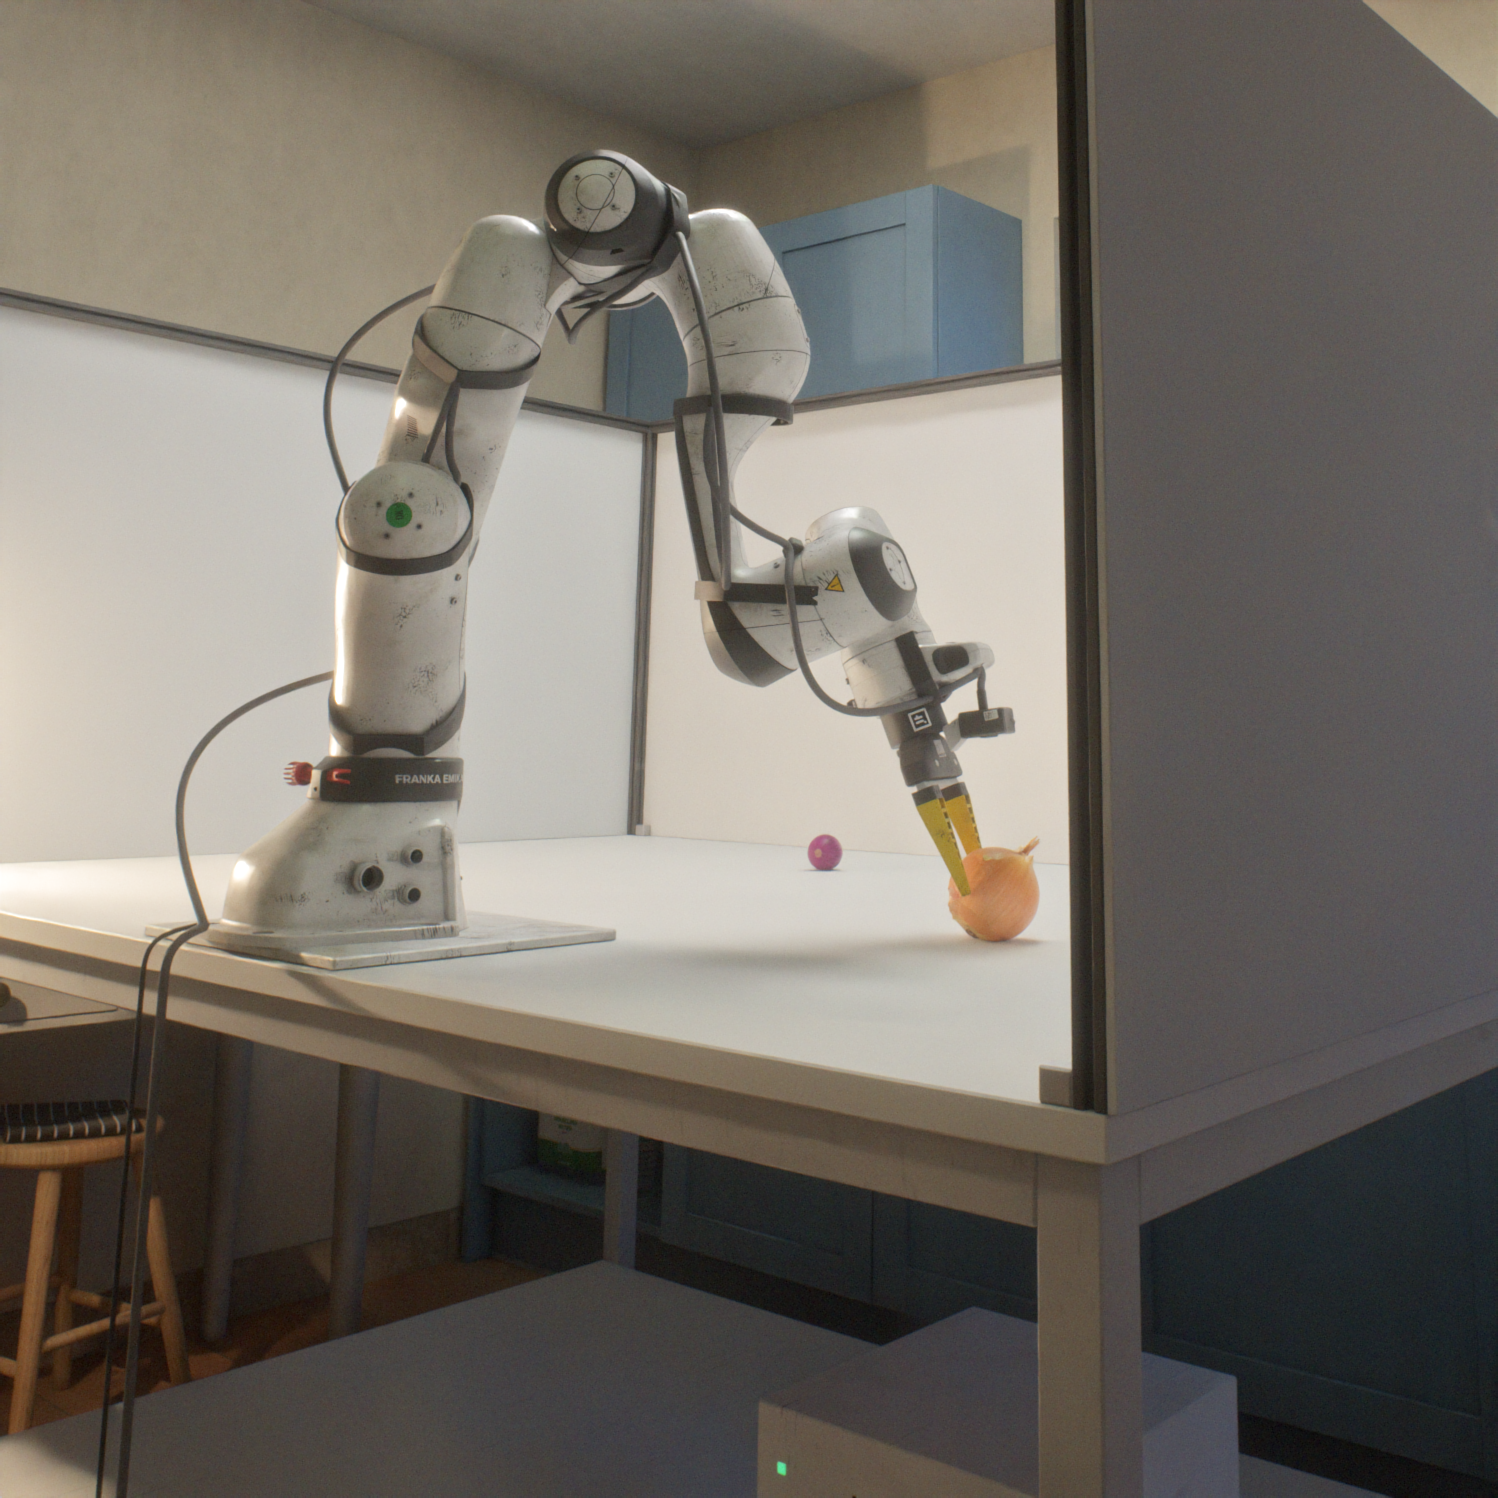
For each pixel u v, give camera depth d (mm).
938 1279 2582
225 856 2189
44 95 3017
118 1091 2868
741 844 2603
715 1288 2950
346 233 3478
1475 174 1376
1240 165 1016
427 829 1353
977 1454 1348
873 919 1583
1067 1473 763
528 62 3782
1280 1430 2257
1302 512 1018
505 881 1915
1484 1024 1184
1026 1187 804
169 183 3185
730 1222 2883
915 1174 846
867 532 1438
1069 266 877
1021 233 3600
